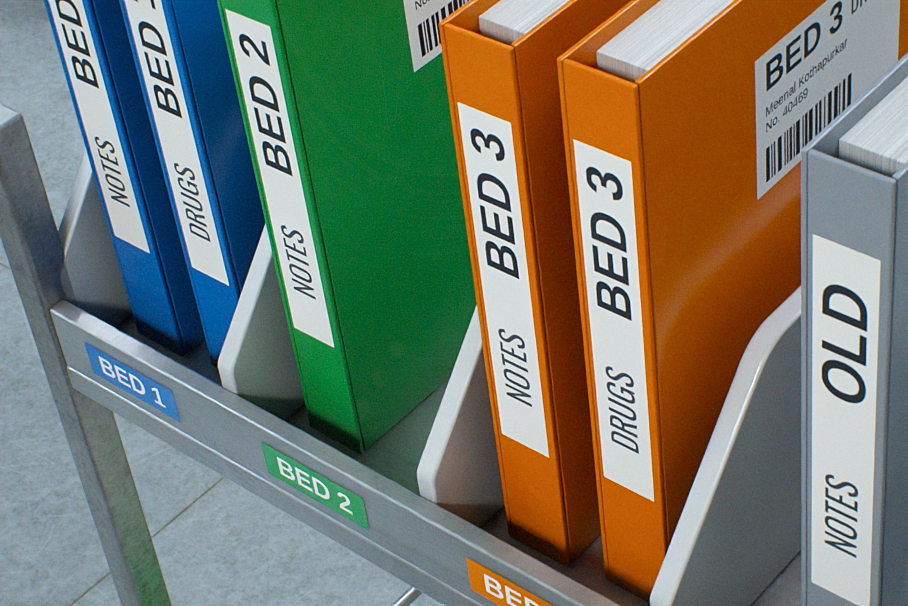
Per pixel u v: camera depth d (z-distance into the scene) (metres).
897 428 0.824
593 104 0.820
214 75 1.037
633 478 0.953
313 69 0.963
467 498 1.037
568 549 1.024
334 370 1.077
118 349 1.135
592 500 1.025
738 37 0.847
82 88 1.087
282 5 0.930
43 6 2.897
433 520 1.005
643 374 0.901
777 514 0.982
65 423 1.242
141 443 2.172
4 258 2.450
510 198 0.885
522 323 0.933
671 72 0.815
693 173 0.859
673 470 0.947
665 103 0.820
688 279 0.890
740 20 0.843
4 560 2.061
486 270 0.928
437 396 1.141
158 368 1.117
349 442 1.112
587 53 0.831
